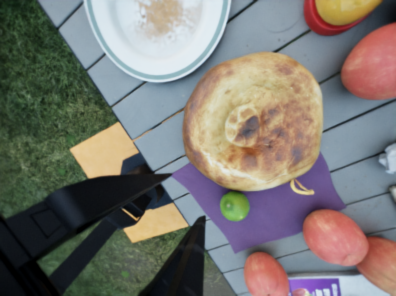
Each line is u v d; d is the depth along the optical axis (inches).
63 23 11.12
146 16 10.04
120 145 21.17
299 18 9.18
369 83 7.66
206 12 9.25
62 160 48.31
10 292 2.39
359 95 8.45
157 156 12.91
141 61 10.42
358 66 7.79
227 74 8.90
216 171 10.34
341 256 9.74
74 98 42.00
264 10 9.29
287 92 9.10
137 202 17.28
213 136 10.19
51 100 43.07
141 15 10.07
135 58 10.42
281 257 14.15
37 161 49.68
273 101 9.60
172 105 11.58
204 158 10.32
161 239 51.95
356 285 13.36
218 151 10.50
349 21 8.07
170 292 3.46
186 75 10.87
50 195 2.88
